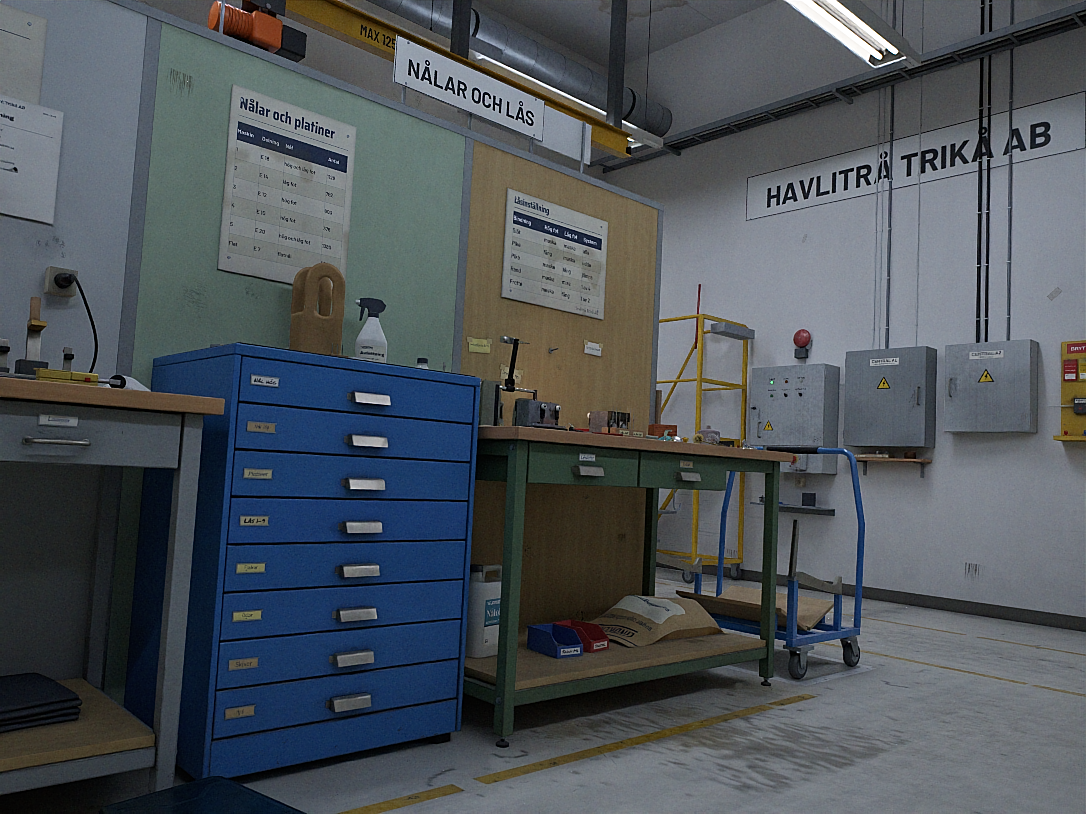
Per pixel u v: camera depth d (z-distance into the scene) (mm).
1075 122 5194
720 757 2348
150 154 2384
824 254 6374
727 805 2003
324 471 2104
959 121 5719
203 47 2490
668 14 7186
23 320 2168
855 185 6231
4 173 2137
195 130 2469
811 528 6258
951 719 2868
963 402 5406
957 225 5669
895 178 6010
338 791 1964
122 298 2327
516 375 3273
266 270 2599
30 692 1843
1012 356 5217
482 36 6181
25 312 2171
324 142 2739
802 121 6614
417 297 2977
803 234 6521
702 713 2781
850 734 2632
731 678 3297
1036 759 2478
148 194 2378
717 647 3022
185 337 2439
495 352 3209
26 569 2162
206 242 2485
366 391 2187
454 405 2375
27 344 2000
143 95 2372
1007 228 5435
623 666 2677
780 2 6860
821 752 2439
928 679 3461
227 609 1934
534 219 3346
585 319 3538
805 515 6303
